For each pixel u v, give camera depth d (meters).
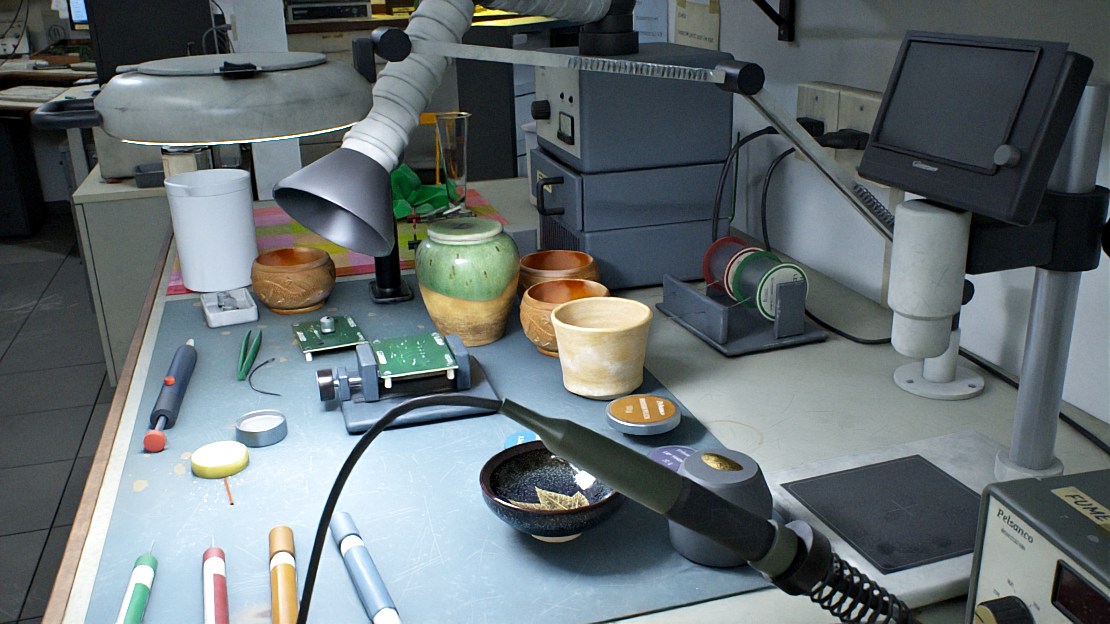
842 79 1.049
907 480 0.648
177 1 3.381
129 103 0.517
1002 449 0.685
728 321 0.963
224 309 1.018
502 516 0.593
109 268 2.607
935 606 0.549
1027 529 0.457
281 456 0.738
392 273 1.073
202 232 1.095
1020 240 0.559
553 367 0.884
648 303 1.047
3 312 3.545
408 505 0.665
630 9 1.033
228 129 0.511
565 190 1.062
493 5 0.887
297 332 0.956
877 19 0.977
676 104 1.023
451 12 0.827
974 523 0.597
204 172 1.157
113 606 0.568
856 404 0.798
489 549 0.612
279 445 0.755
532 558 0.602
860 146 0.960
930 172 0.544
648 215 1.054
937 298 0.549
